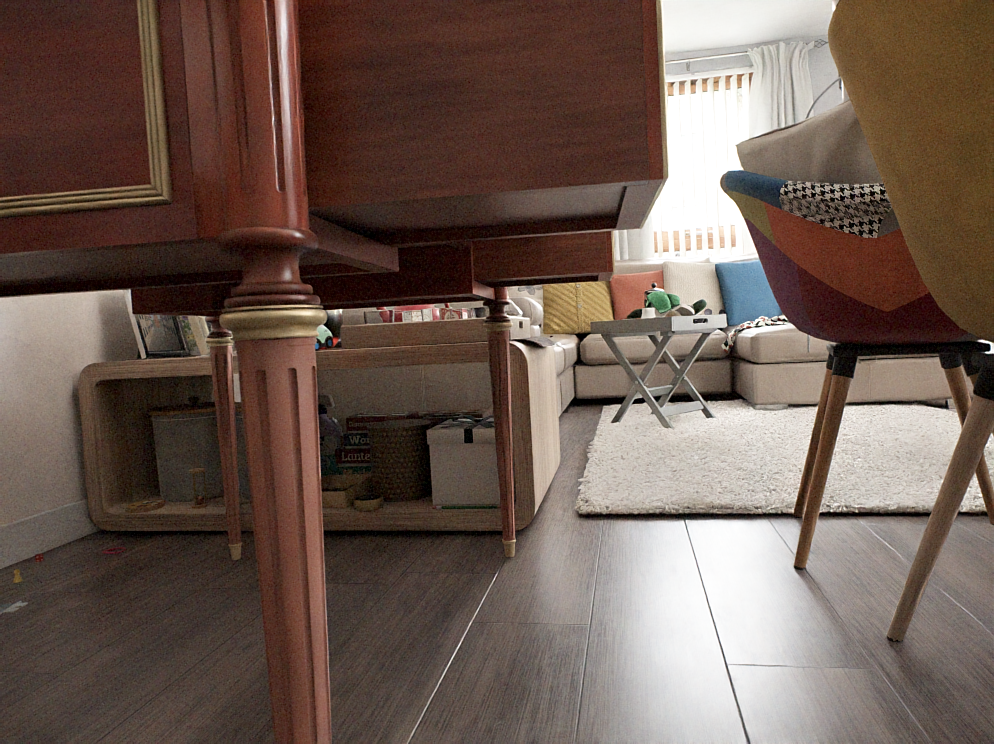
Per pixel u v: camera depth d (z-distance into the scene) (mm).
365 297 1196
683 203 5111
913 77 716
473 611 1199
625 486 1943
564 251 1166
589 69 441
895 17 709
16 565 1608
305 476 418
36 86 440
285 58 406
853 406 3387
